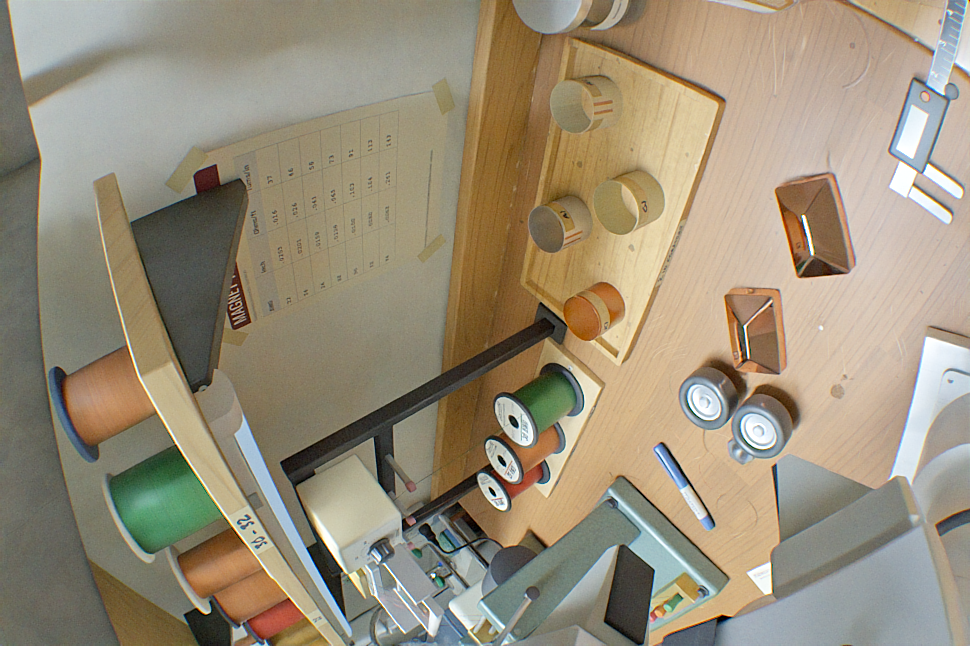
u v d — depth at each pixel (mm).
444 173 577
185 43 300
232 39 324
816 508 78
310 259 525
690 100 387
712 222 432
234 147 387
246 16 318
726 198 409
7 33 168
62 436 420
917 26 204
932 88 214
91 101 275
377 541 508
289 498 797
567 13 338
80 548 100
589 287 563
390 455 601
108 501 307
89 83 265
